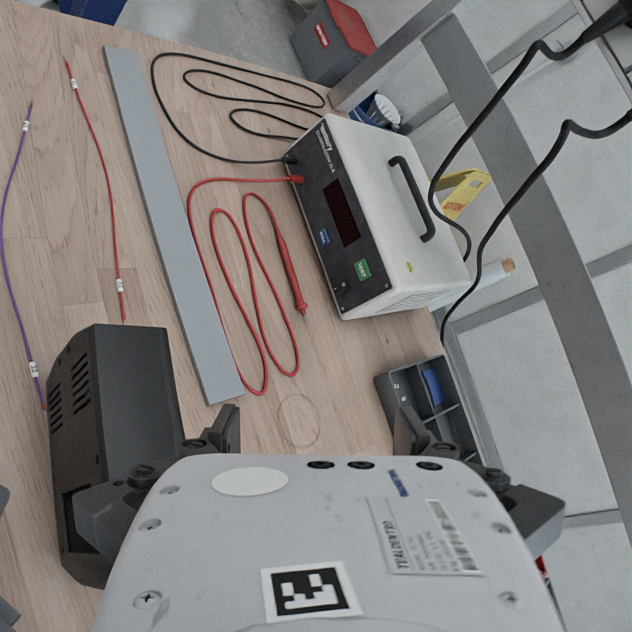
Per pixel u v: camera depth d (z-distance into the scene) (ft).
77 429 1.004
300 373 1.889
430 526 0.345
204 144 1.984
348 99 2.719
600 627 6.684
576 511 6.873
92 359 0.947
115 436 0.910
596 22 1.052
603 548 6.598
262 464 0.470
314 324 2.035
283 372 1.825
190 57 2.122
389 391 2.089
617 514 6.401
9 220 1.335
